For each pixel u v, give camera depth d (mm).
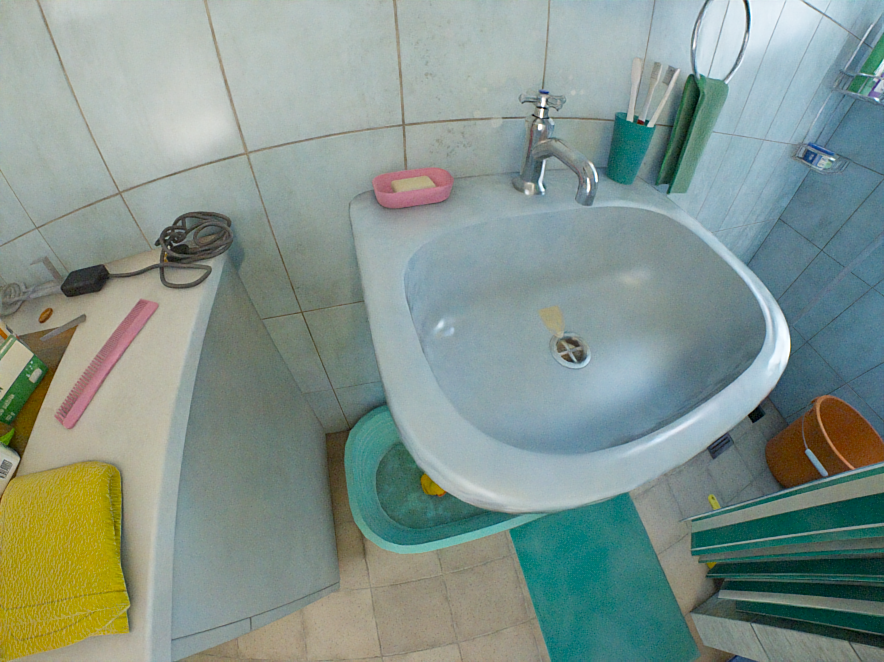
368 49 298
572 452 256
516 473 159
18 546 115
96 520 144
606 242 388
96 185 338
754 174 470
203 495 247
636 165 354
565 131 389
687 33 265
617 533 600
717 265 267
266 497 387
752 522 298
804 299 554
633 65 267
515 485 154
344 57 301
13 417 216
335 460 920
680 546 505
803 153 414
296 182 400
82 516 144
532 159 350
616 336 355
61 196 331
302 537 474
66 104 255
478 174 427
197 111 312
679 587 429
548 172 419
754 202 544
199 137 334
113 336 298
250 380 449
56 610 91
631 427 257
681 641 331
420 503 792
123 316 323
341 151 380
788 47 244
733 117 362
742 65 285
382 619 567
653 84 300
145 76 267
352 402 845
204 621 164
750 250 724
